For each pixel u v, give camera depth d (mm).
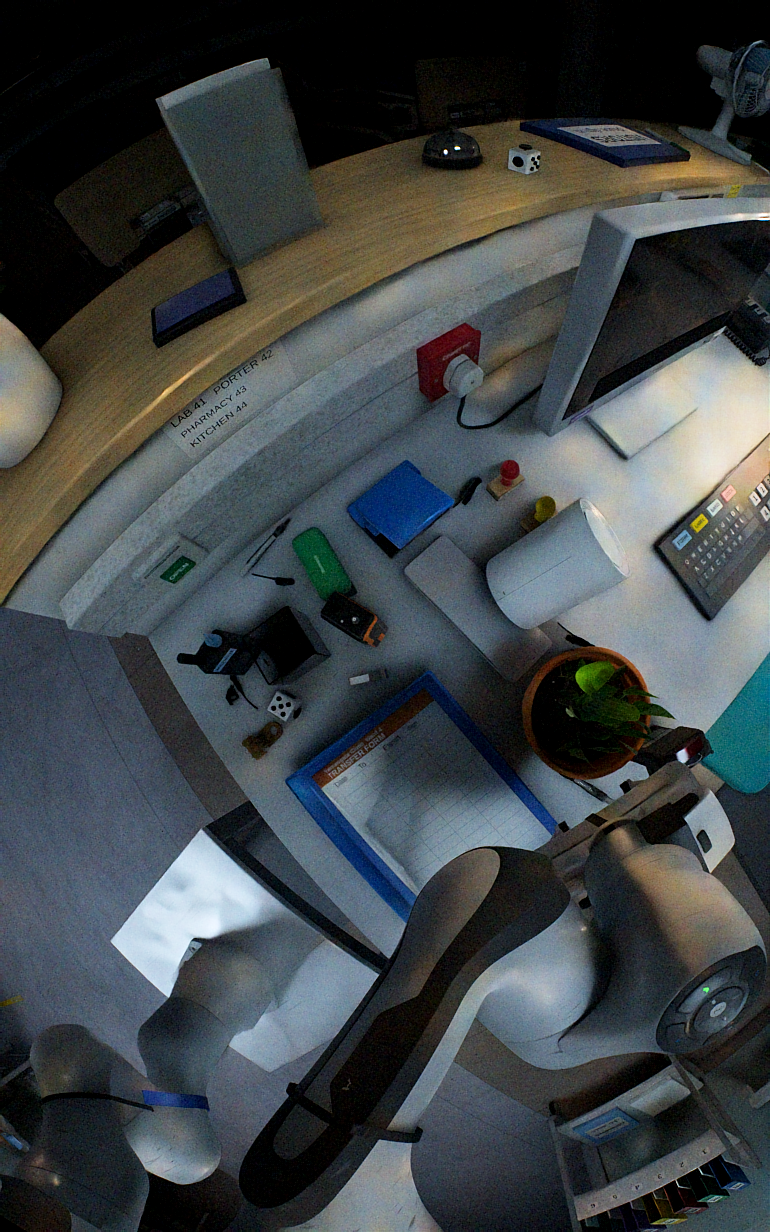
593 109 1177
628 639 548
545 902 171
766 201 213
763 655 517
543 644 532
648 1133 574
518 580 468
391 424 609
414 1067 98
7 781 1377
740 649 524
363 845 528
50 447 302
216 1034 317
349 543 611
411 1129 74
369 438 604
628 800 342
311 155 2110
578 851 318
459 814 523
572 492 593
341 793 543
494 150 345
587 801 514
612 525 578
